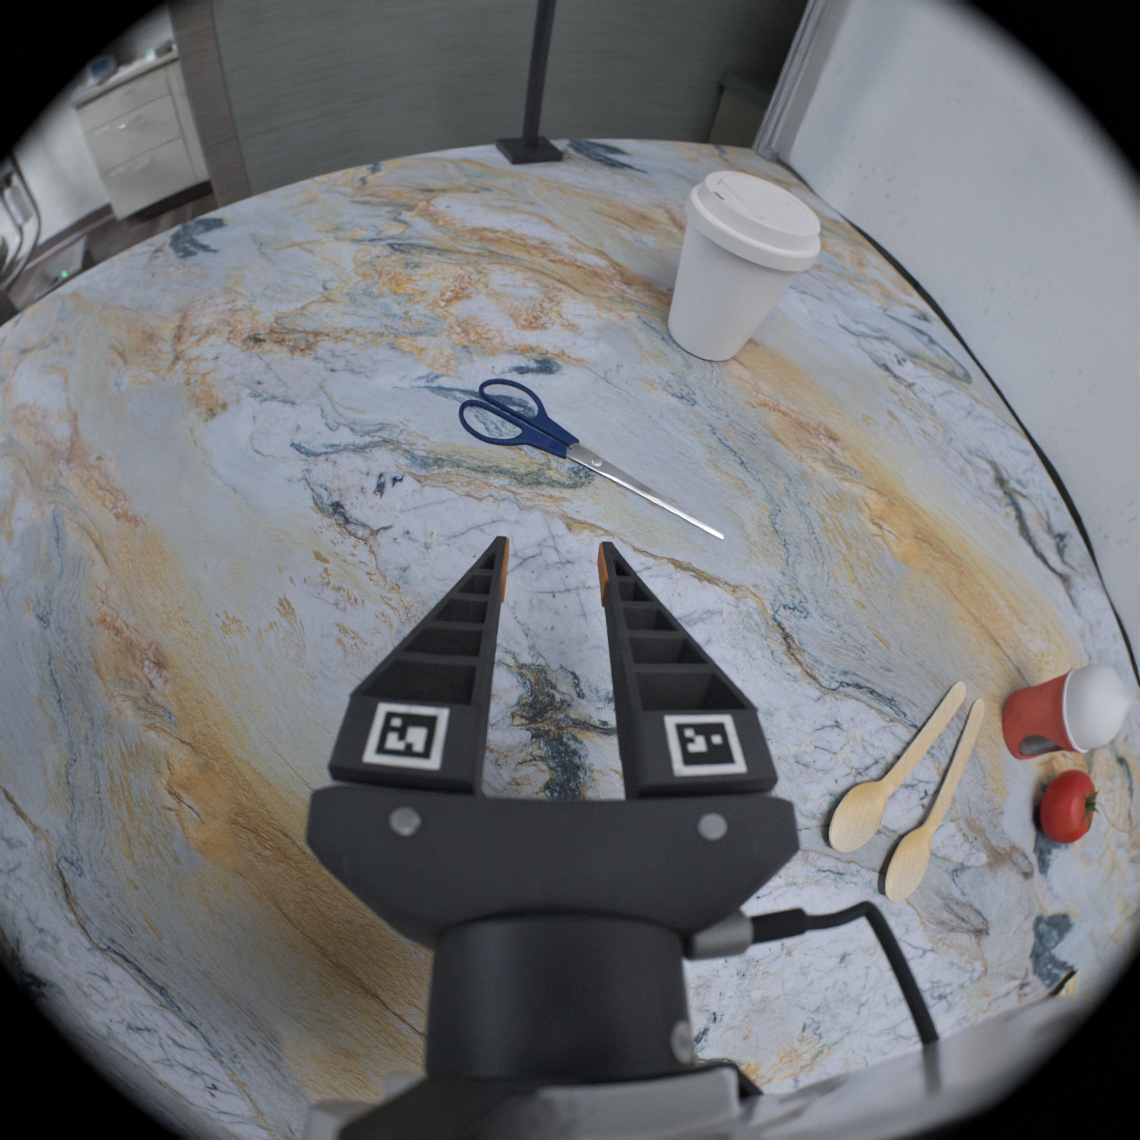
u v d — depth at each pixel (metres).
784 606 0.288
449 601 0.165
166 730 0.214
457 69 0.585
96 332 0.308
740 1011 0.196
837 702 0.270
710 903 0.082
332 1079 0.155
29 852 0.161
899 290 0.466
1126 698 0.182
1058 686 0.234
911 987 0.067
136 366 0.298
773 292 0.282
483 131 0.726
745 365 0.361
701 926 0.082
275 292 0.338
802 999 0.199
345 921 0.195
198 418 0.287
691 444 0.323
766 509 0.312
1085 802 0.216
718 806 0.100
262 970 0.175
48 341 0.300
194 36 0.311
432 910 0.078
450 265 0.366
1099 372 0.302
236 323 0.322
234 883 0.192
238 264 0.350
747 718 0.128
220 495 0.269
